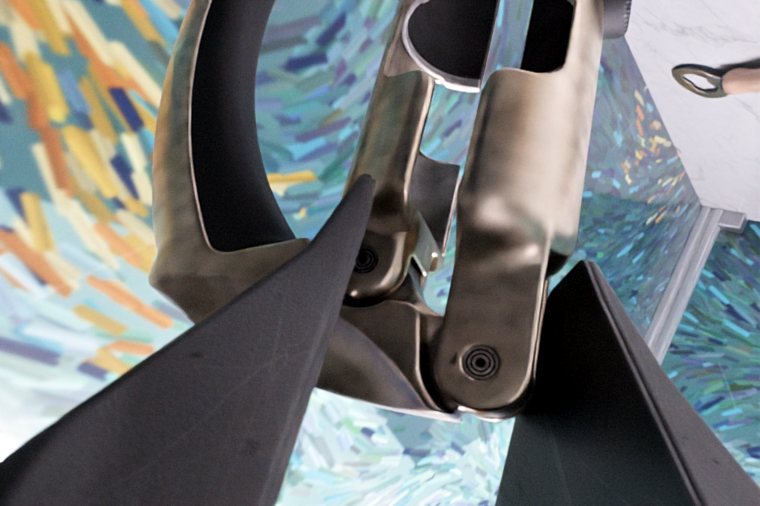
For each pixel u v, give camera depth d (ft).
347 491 1.396
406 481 1.582
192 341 0.177
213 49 0.470
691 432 0.246
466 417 1.731
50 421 0.829
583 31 0.365
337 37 0.997
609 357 0.286
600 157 1.889
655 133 2.165
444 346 0.304
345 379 0.329
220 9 0.491
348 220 0.269
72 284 0.795
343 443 1.332
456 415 0.315
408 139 0.334
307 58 0.965
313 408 1.223
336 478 1.350
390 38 0.403
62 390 0.828
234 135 0.432
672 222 2.612
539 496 0.299
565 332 0.329
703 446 0.241
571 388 0.306
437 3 0.499
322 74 0.996
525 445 0.327
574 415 0.296
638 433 0.251
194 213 0.393
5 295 0.741
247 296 0.202
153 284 0.380
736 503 0.222
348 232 0.261
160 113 0.459
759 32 1.528
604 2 0.394
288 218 1.029
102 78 0.750
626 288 2.428
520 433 0.335
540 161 0.318
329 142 1.048
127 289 0.853
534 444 0.319
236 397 0.168
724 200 2.693
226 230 0.380
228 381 0.171
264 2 0.538
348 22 1.005
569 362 0.315
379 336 0.315
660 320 2.791
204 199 0.398
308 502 1.300
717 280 2.785
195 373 0.169
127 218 0.823
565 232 0.322
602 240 2.100
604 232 2.092
